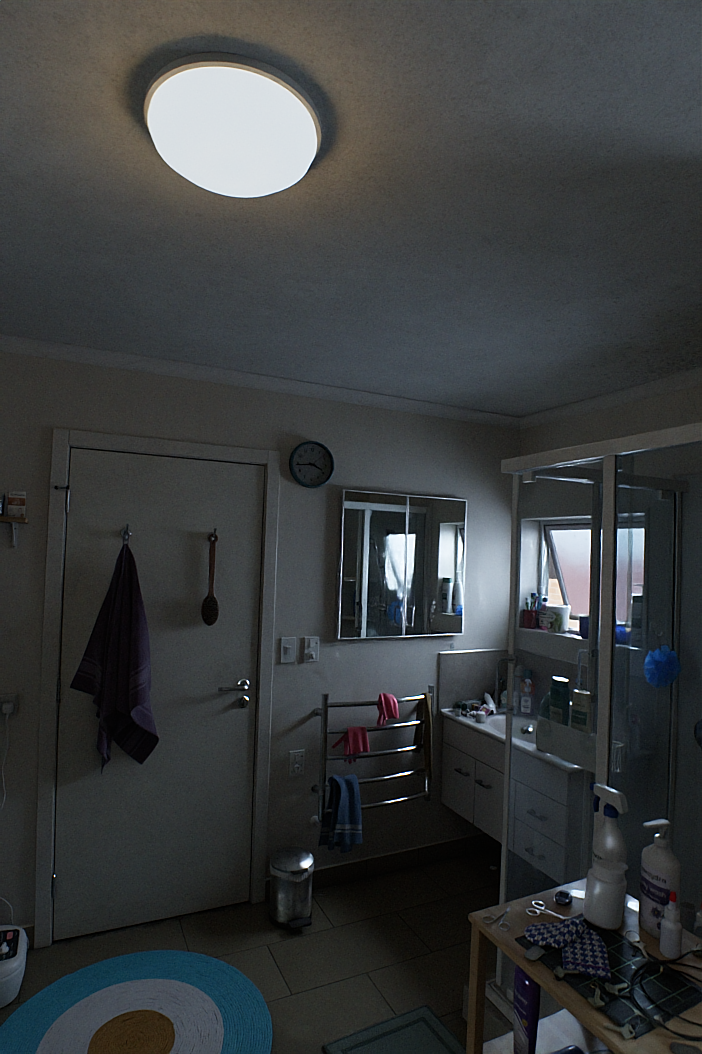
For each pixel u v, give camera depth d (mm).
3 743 2218
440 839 3072
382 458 2959
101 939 2320
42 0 810
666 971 1103
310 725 2767
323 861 2783
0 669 2220
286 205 1326
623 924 1275
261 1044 1832
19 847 2232
